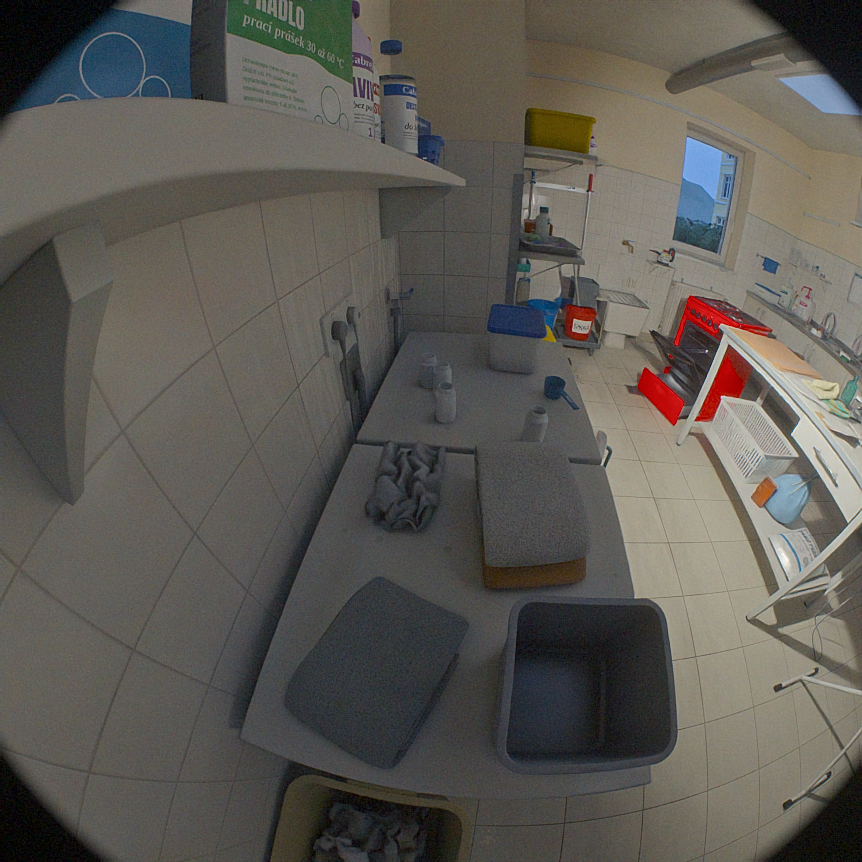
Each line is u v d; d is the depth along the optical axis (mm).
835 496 662
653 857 376
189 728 244
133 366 221
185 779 202
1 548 92
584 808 613
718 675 874
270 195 245
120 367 206
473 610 453
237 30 77
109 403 199
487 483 502
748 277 2456
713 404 2039
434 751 302
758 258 2279
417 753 300
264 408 447
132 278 198
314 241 510
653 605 297
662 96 1583
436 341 1112
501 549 436
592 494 611
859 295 1267
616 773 251
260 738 293
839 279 1486
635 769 249
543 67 1698
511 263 1004
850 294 1382
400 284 1106
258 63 107
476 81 630
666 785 599
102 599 180
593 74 1637
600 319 2954
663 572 1297
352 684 325
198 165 51
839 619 808
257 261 375
